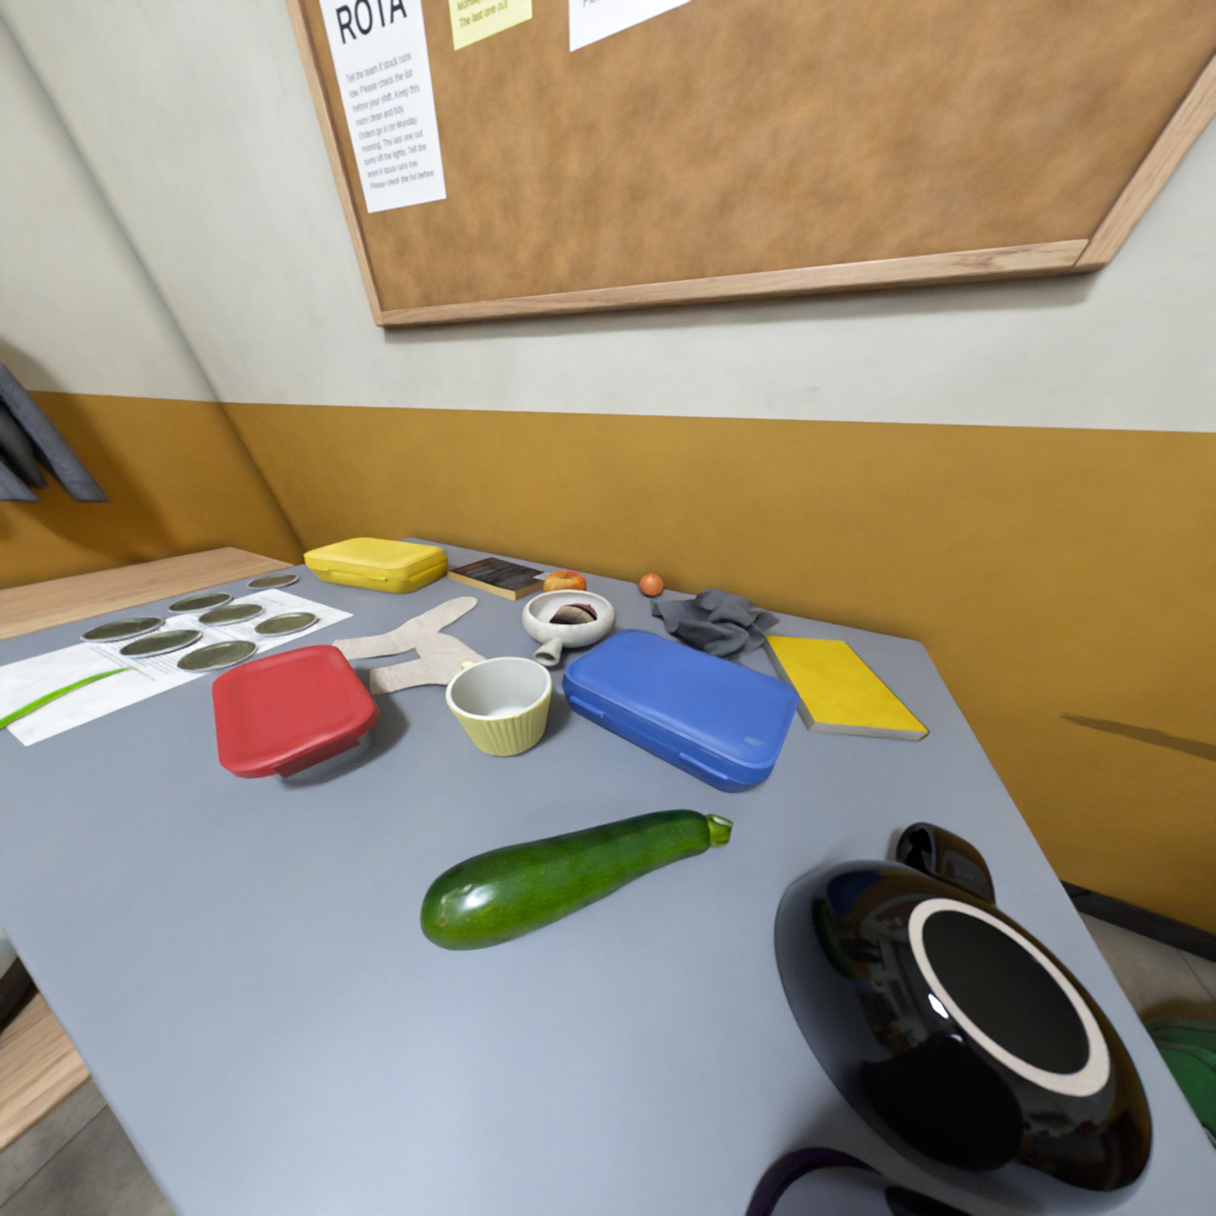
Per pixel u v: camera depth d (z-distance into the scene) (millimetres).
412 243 511
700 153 355
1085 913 727
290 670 343
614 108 361
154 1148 146
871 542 503
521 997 188
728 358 450
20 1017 315
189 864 237
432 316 553
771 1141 153
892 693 402
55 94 620
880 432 431
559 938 211
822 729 364
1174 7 236
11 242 646
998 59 269
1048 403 364
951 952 157
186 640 458
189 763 305
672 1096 162
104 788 282
